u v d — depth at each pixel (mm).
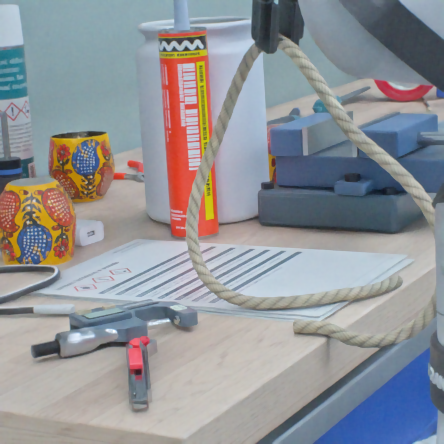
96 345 1021
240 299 1098
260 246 1322
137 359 958
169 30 1381
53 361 1008
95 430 873
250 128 1443
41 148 1833
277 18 1041
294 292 1146
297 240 1355
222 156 1429
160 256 1305
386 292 1144
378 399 1216
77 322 1043
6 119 1527
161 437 849
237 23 1418
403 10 588
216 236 1395
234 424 899
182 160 1366
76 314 1054
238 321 1084
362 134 1015
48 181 1312
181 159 1366
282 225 1419
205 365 977
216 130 1139
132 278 1226
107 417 883
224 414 886
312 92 2581
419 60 604
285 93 2479
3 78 1589
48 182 1307
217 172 1431
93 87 1934
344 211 1378
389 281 1143
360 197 1367
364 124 1384
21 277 1270
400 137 1351
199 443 858
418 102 2345
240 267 1243
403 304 1162
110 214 1539
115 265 1279
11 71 1592
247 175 1448
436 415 1354
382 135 1351
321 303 1097
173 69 1347
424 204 1001
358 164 1381
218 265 1256
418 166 1349
